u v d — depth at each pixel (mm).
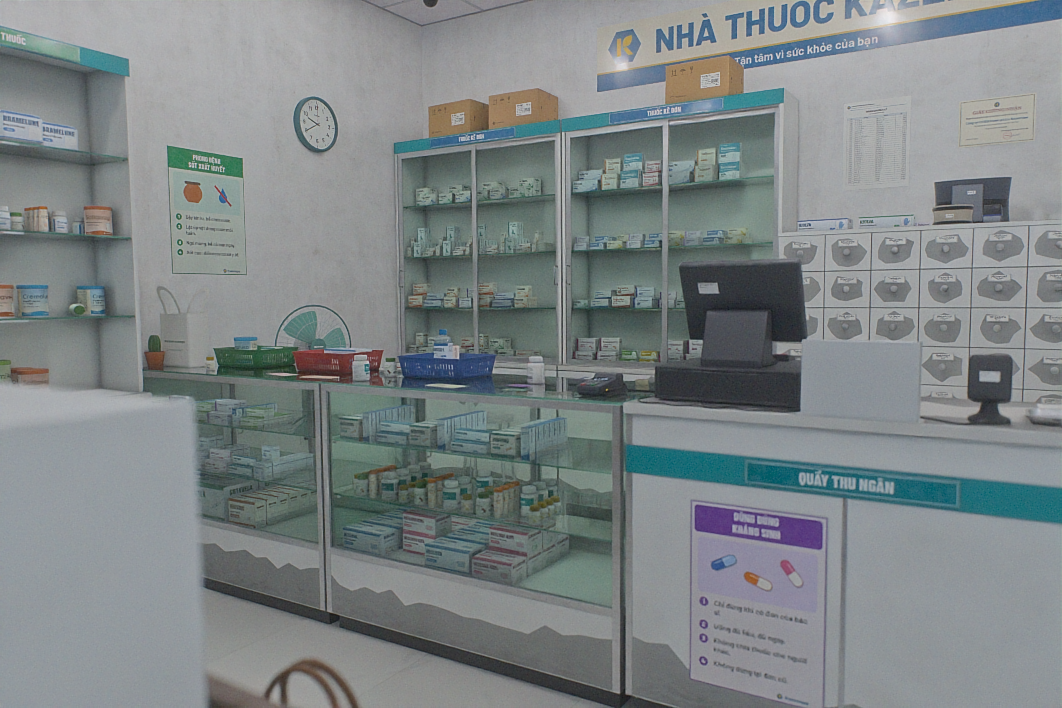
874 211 3834
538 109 4454
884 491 1908
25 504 546
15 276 3121
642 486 2250
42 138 2959
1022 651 1785
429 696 2456
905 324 3412
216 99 3902
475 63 4985
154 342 3514
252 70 4076
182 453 648
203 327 3562
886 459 1908
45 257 3215
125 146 3218
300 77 4345
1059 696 1754
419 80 5189
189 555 656
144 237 3606
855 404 1930
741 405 2179
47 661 562
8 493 537
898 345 1871
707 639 2175
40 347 3209
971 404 2164
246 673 2615
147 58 3591
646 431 2232
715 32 4176
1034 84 3463
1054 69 3421
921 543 1880
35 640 555
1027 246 3161
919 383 1854
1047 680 1764
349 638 2878
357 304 4772
